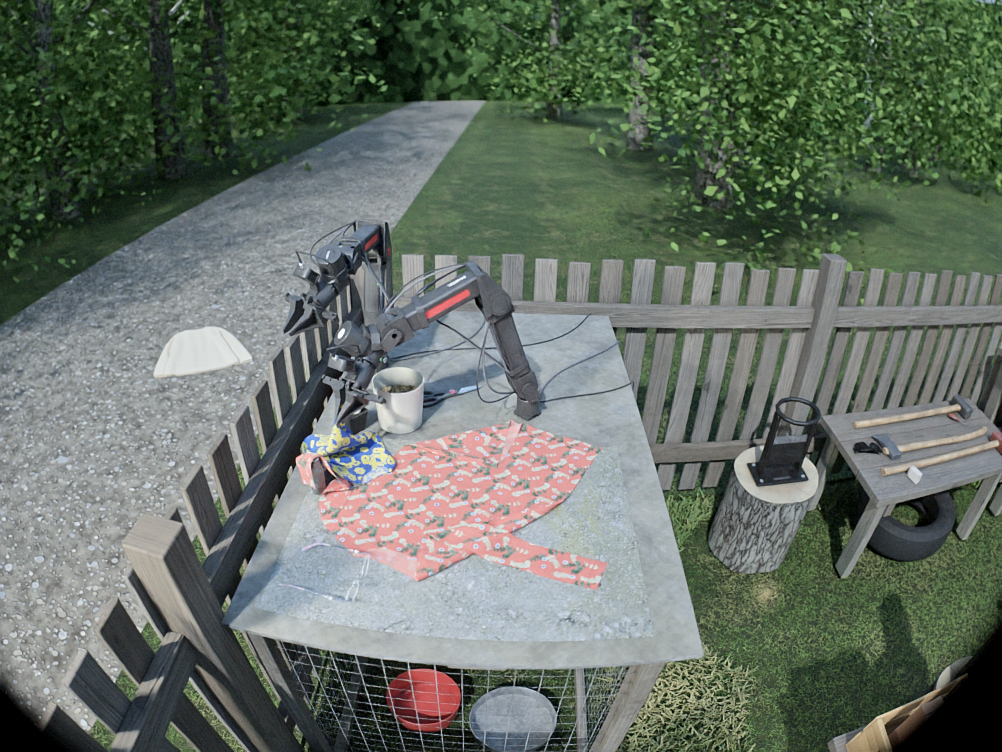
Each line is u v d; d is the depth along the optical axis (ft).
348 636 2.765
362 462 4.348
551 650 2.713
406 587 3.175
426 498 3.991
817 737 3.804
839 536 7.011
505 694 5.099
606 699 5.038
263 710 2.992
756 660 5.212
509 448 4.581
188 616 2.416
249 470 4.019
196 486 3.180
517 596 3.123
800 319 7.112
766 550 6.413
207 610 2.579
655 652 2.628
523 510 3.881
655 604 2.987
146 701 1.968
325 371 5.637
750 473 6.763
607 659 2.620
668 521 3.705
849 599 5.762
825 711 4.133
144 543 2.307
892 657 4.525
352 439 4.236
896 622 5.065
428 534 3.575
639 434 4.746
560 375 5.723
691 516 7.827
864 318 7.047
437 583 3.221
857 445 6.507
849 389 7.576
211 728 2.652
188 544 2.515
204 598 2.575
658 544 3.495
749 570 6.568
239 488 3.814
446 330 6.655
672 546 3.462
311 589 3.085
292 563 3.278
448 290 4.345
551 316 7.044
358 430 4.732
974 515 5.818
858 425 6.944
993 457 5.587
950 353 7.289
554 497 4.010
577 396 5.346
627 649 2.675
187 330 13.406
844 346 7.344
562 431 4.824
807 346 7.205
